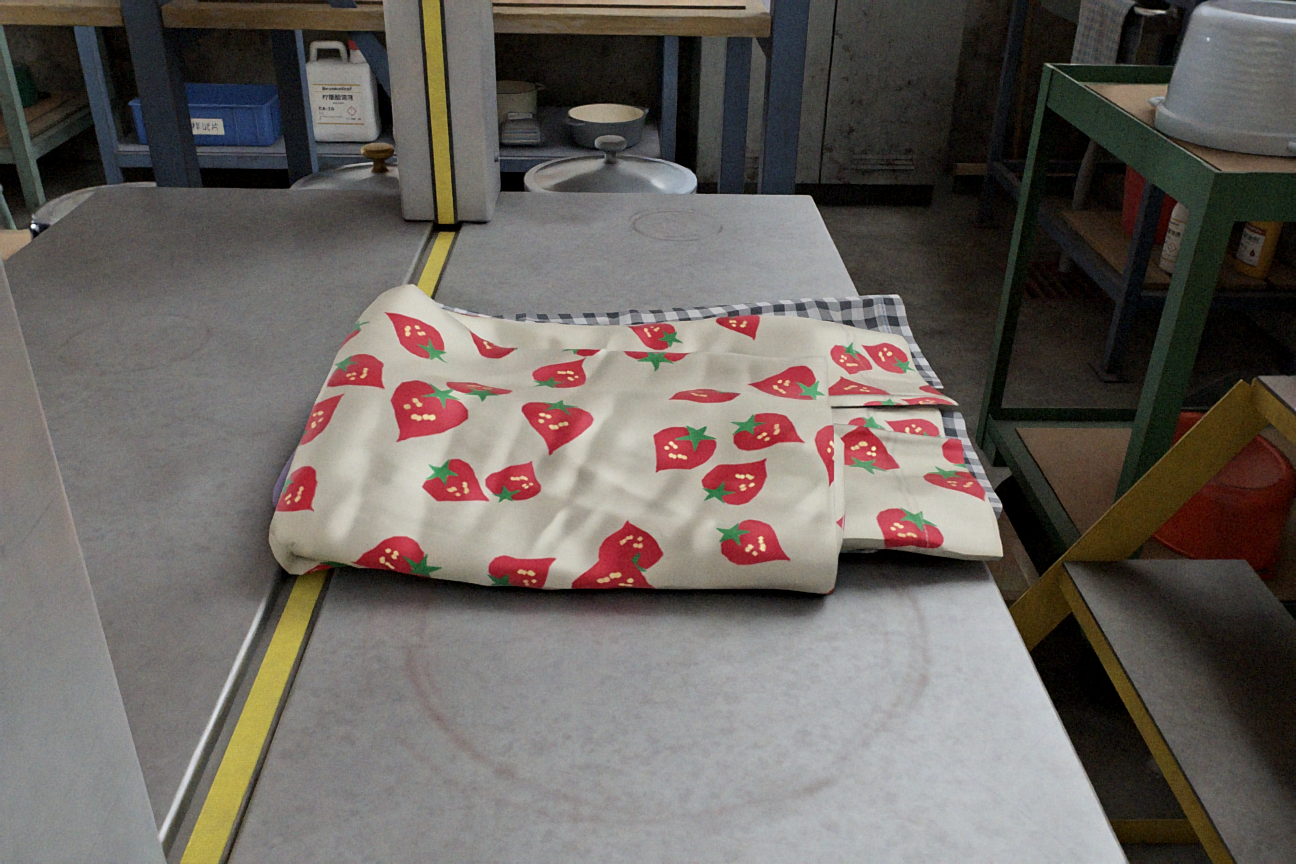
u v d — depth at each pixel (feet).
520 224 2.917
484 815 1.232
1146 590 3.824
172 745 1.313
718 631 1.511
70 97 11.976
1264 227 8.254
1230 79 4.398
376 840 1.200
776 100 3.708
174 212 2.945
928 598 1.583
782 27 3.597
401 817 1.227
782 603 1.567
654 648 1.479
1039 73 12.657
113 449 1.893
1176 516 5.326
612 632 1.505
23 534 0.619
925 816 1.243
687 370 1.967
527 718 1.362
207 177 12.407
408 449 1.678
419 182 2.861
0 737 0.597
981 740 1.345
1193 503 5.242
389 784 1.268
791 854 1.195
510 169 10.776
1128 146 4.660
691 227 2.923
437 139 2.804
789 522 1.577
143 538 1.671
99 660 0.711
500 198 3.100
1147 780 5.002
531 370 1.978
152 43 3.577
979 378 8.458
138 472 1.831
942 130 11.498
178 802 1.243
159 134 3.715
